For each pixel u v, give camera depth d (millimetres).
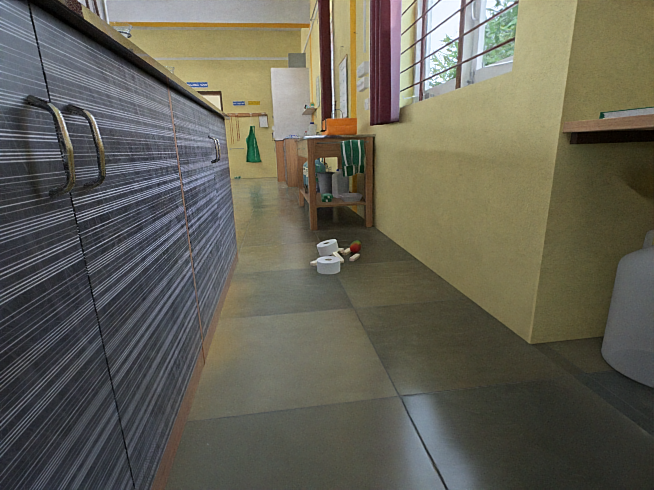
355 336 1359
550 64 1095
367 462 814
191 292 1088
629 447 831
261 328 1443
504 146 1338
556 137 1090
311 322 1479
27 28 417
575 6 994
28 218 397
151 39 8357
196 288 1158
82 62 536
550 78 1099
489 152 1433
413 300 1657
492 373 1114
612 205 1169
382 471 791
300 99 7638
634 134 1087
